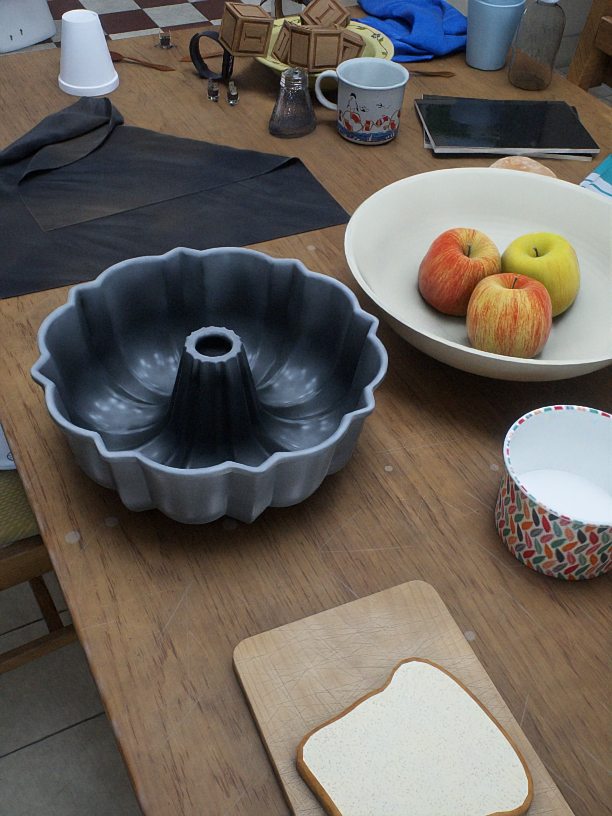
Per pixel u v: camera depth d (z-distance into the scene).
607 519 0.656
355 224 0.790
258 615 0.594
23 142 1.013
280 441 0.696
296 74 1.047
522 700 0.558
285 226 0.941
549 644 0.588
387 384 0.768
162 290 0.738
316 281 0.720
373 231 0.817
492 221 0.880
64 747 1.287
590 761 0.531
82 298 0.691
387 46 1.189
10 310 0.817
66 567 0.614
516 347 0.737
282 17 1.356
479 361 0.678
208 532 0.642
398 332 0.728
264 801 0.505
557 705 0.557
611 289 0.817
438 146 1.061
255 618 0.592
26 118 1.092
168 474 0.554
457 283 0.775
